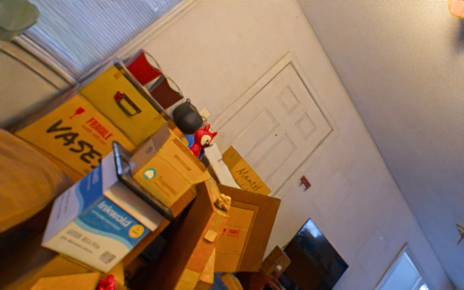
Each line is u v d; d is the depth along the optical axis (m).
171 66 2.776
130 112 2.304
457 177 3.197
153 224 1.539
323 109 3.720
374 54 2.850
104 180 1.477
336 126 3.901
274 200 2.977
